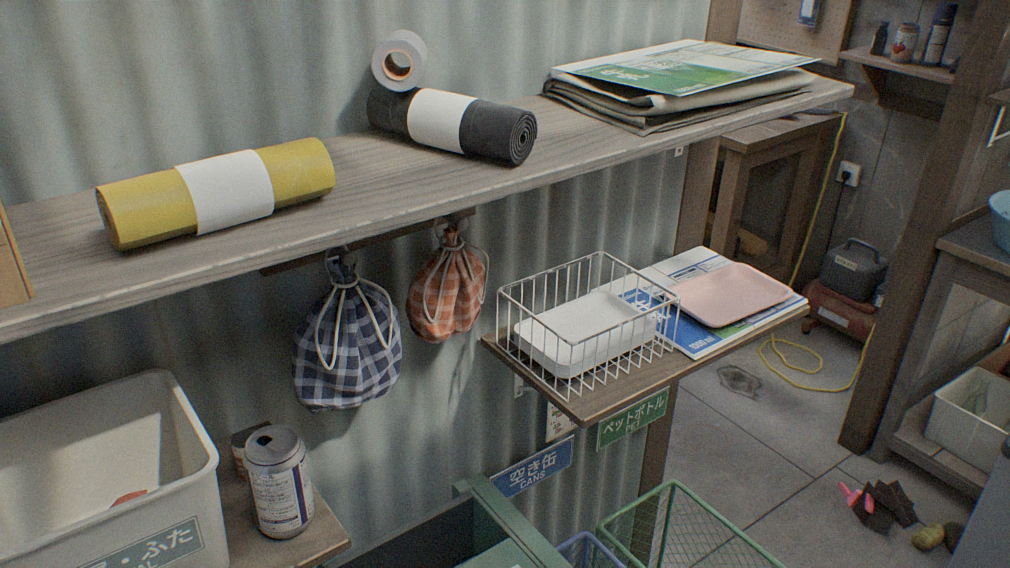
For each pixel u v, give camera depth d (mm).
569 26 1063
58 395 861
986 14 1851
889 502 2302
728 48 1117
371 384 988
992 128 2043
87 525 672
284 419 1054
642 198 1321
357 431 1153
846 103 2974
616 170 1254
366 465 1190
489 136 806
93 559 699
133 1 728
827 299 3047
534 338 1153
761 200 3440
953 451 2365
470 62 981
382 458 1222
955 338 2611
